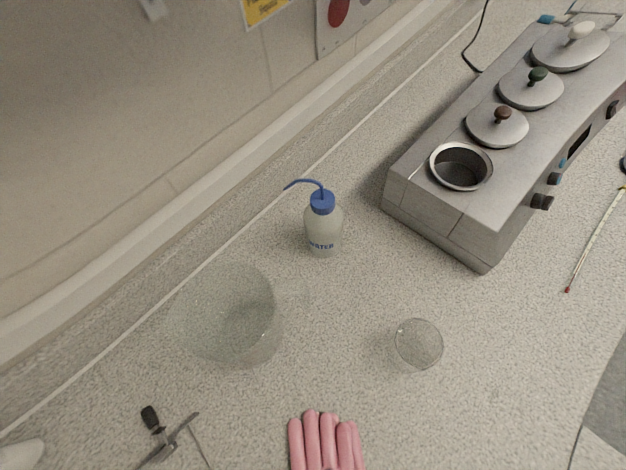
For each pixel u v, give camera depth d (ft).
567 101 2.104
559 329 1.907
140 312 1.955
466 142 1.935
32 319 1.434
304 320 1.966
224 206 2.018
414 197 1.945
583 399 1.757
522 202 1.804
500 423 1.702
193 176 1.725
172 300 2.053
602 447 1.684
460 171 2.025
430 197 1.848
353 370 1.830
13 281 1.374
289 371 1.837
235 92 1.617
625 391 4.449
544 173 1.893
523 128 1.954
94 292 1.570
